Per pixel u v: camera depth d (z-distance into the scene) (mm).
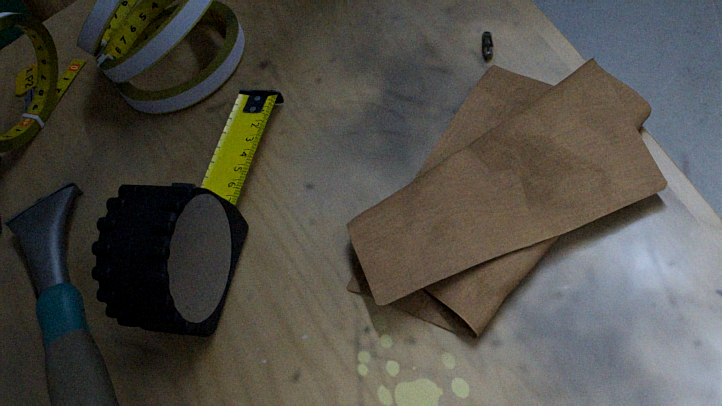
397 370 396
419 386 393
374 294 390
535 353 401
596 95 425
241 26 473
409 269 392
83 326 381
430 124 447
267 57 464
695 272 419
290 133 443
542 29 473
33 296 405
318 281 412
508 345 402
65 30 476
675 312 411
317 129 445
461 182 414
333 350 399
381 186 432
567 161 418
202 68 461
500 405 392
